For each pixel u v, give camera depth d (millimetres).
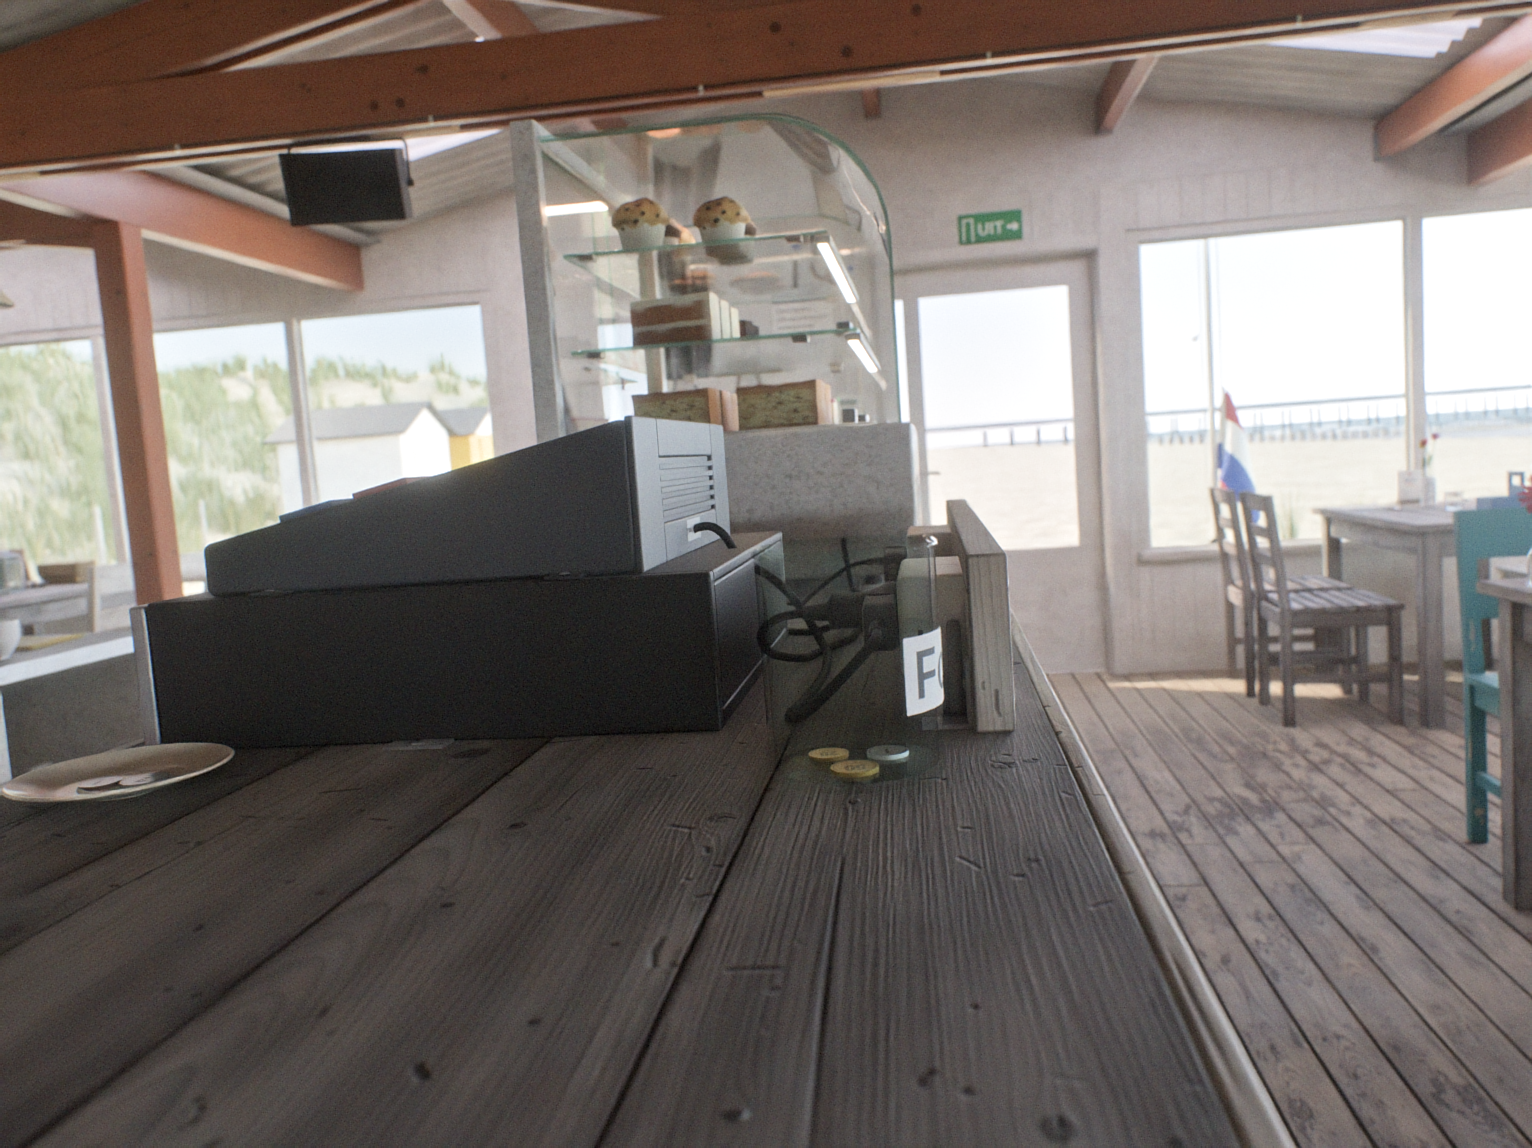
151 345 4285
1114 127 5352
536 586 734
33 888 520
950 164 5549
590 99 3079
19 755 2411
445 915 453
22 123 3302
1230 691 5140
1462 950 2529
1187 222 5434
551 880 483
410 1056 343
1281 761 4027
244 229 4947
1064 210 5501
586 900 458
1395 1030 2219
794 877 467
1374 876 2966
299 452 6140
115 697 2369
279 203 5016
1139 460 5582
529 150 1436
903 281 5696
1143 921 405
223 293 6092
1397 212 5326
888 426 1412
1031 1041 327
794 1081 315
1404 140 4968
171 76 3264
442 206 5856
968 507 1163
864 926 414
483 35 3671
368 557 762
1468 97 4382
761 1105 304
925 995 359
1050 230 5518
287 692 763
